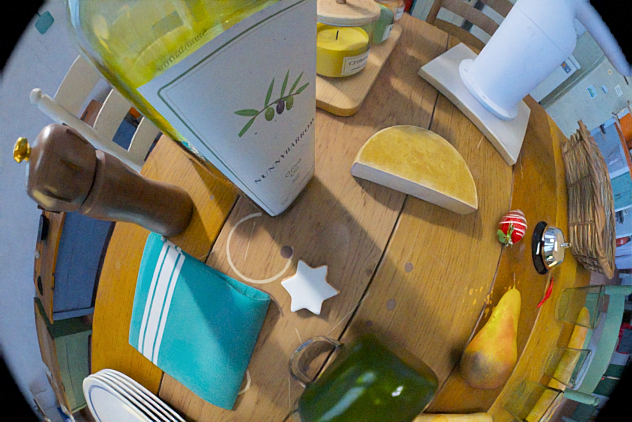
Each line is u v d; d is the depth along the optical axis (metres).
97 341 0.155
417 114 0.221
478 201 0.201
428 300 0.181
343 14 0.124
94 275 0.785
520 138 0.207
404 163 0.175
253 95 0.050
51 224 0.471
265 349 0.171
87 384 0.090
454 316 0.177
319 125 0.214
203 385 0.146
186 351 0.162
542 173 0.215
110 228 0.932
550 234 0.166
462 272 0.186
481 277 0.185
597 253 0.110
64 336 0.461
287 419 0.154
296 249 0.190
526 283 0.182
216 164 0.066
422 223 0.196
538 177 0.212
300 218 0.195
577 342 0.124
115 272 0.178
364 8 0.128
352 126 0.214
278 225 0.194
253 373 0.165
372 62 0.217
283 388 0.162
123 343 0.160
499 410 0.140
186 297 0.174
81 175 0.064
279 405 0.158
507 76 0.154
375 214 0.197
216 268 0.185
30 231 0.395
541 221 0.194
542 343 0.160
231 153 0.063
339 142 0.210
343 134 0.212
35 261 0.419
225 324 0.161
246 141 0.064
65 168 0.051
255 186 0.097
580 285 0.175
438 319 0.177
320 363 0.169
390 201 0.199
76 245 0.619
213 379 0.149
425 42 0.256
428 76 0.223
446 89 0.217
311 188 0.201
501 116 0.205
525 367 0.154
